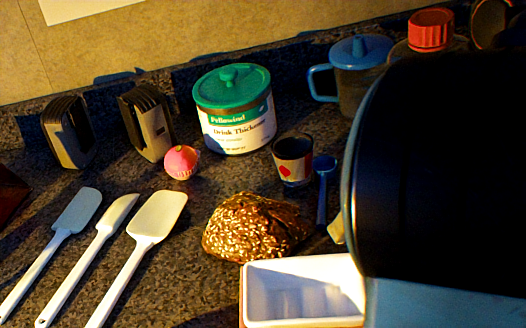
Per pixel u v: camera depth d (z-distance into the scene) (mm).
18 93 1045
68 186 972
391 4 895
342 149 845
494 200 140
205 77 911
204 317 716
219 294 733
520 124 138
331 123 890
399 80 162
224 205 790
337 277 664
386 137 156
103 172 971
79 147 970
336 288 662
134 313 751
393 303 161
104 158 996
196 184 884
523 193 136
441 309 154
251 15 923
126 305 764
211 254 782
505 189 138
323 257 662
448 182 146
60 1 928
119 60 989
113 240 854
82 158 980
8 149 1098
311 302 658
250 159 888
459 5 868
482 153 141
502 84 145
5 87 1040
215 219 774
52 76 1018
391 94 160
